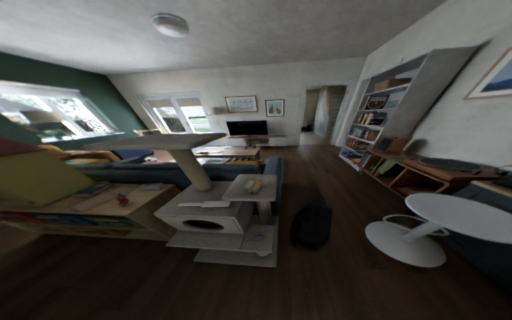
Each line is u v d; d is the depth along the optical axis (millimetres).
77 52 1995
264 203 850
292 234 1022
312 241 822
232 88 3044
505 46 931
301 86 2913
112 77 3053
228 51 2126
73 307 683
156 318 635
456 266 803
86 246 1014
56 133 2345
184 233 720
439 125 1318
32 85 2148
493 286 707
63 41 1712
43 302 706
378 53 2183
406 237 904
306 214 840
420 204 717
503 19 941
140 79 3043
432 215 638
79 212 704
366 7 1328
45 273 842
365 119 2017
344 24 1572
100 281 790
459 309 630
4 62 1924
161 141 416
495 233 536
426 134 1437
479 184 747
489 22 1005
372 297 681
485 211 654
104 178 1021
